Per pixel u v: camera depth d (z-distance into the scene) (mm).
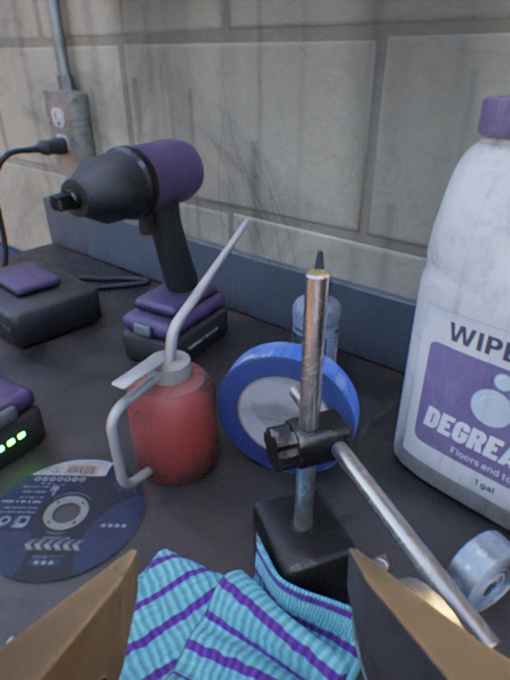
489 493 393
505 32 427
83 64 786
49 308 651
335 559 316
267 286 682
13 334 635
